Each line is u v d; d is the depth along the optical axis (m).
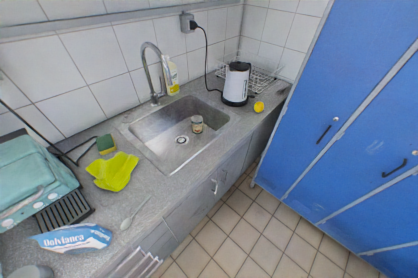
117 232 0.519
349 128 0.747
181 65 1.064
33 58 0.570
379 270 1.103
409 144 0.638
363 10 0.530
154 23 0.808
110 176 0.600
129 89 0.886
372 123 0.680
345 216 1.041
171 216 0.765
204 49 1.141
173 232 0.909
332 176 0.944
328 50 0.644
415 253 0.867
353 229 1.056
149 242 0.729
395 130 0.643
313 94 0.769
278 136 1.044
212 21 1.068
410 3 0.466
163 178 0.654
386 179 0.762
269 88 1.172
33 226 0.521
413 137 0.619
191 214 0.989
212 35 1.130
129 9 0.703
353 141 0.766
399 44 0.519
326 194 1.045
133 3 0.702
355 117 0.708
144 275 0.918
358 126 0.719
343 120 0.746
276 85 1.205
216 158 0.731
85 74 0.705
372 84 0.614
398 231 0.863
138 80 0.897
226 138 0.818
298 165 1.067
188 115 1.174
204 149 0.764
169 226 0.814
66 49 0.620
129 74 0.844
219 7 1.052
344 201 0.984
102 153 0.711
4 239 0.495
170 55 0.966
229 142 0.800
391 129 0.649
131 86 0.885
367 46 0.568
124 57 0.785
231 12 1.151
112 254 0.480
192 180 0.653
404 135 0.633
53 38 0.581
